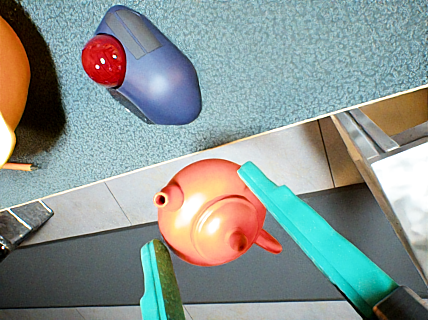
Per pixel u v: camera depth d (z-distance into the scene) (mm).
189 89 254
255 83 260
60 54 299
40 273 2205
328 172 1122
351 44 224
